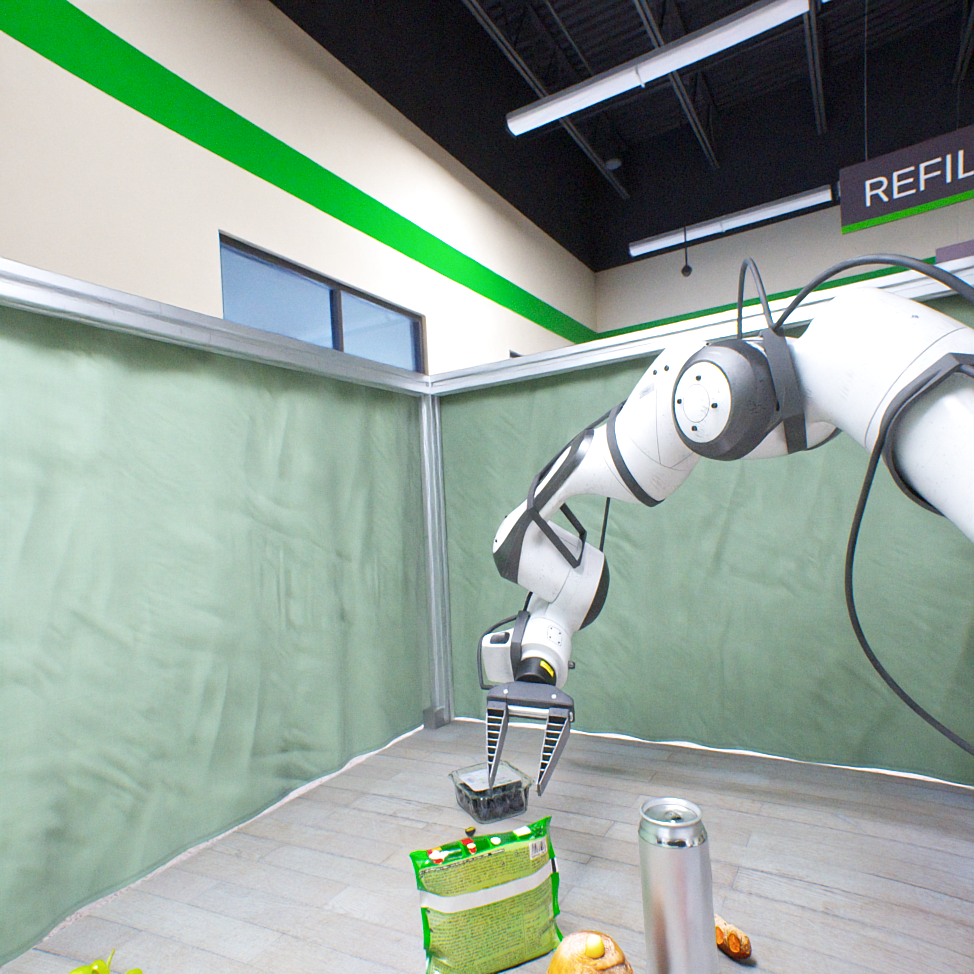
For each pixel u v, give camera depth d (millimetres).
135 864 1009
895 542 1204
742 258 9544
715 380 656
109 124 3813
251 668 1189
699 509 1361
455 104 7098
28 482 910
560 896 868
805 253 9162
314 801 1224
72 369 970
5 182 3367
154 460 1071
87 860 966
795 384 631
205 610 1119
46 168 3520
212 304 4290
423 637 1658
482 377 1558
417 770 1330
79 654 961
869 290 624
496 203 7786
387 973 751
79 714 959
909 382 562
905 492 587
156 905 938
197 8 4377
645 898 659
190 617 1102
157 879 1006
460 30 7282
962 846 967
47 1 3631
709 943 641
